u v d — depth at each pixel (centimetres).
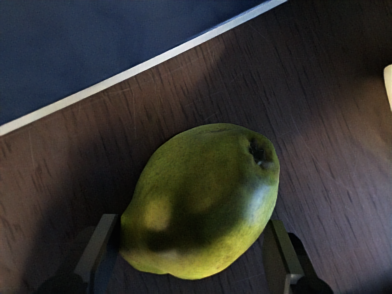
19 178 18.1
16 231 18.0
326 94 21.9
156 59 17.9
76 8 16.5
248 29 20.9
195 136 14.9
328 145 21.8
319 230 21.4
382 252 22.2
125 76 18.3
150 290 19.2
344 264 21.7
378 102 22.6
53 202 18.4
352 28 22.4
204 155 13.4
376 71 22.7
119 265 18.9
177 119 19.8
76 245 14.1
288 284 13.1
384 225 22.3
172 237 12.9
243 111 20.7
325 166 21.7
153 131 19.5
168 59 19.9
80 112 18.8
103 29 16.7
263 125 20.9
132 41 17.0
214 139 14.0
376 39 22.7
